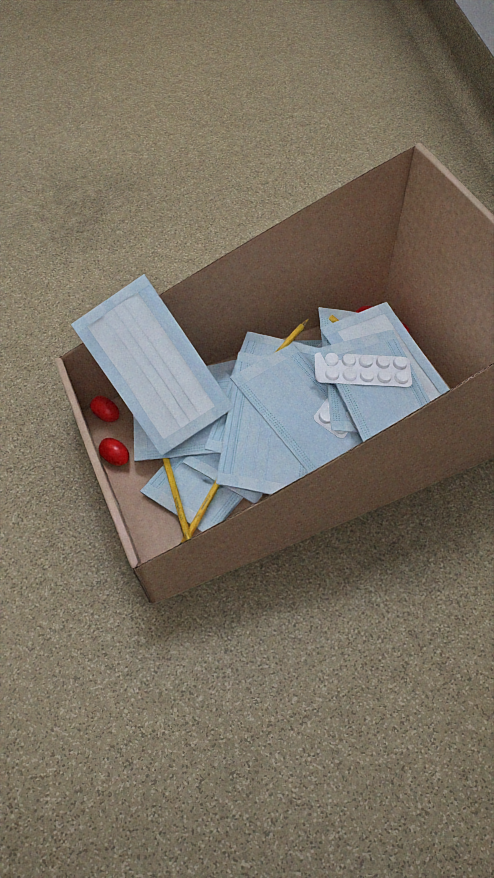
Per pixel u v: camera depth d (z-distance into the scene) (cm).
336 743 62.0
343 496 68.0
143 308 73.9
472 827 58.1
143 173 109.0
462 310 75.7
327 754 61.5
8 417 82.7
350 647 66.8
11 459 79.4
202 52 129.7
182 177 108.3
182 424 75.4
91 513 75.3
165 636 67.7
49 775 60.8
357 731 62.5
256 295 80.7
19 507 75.9
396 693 64.3
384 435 60.4
